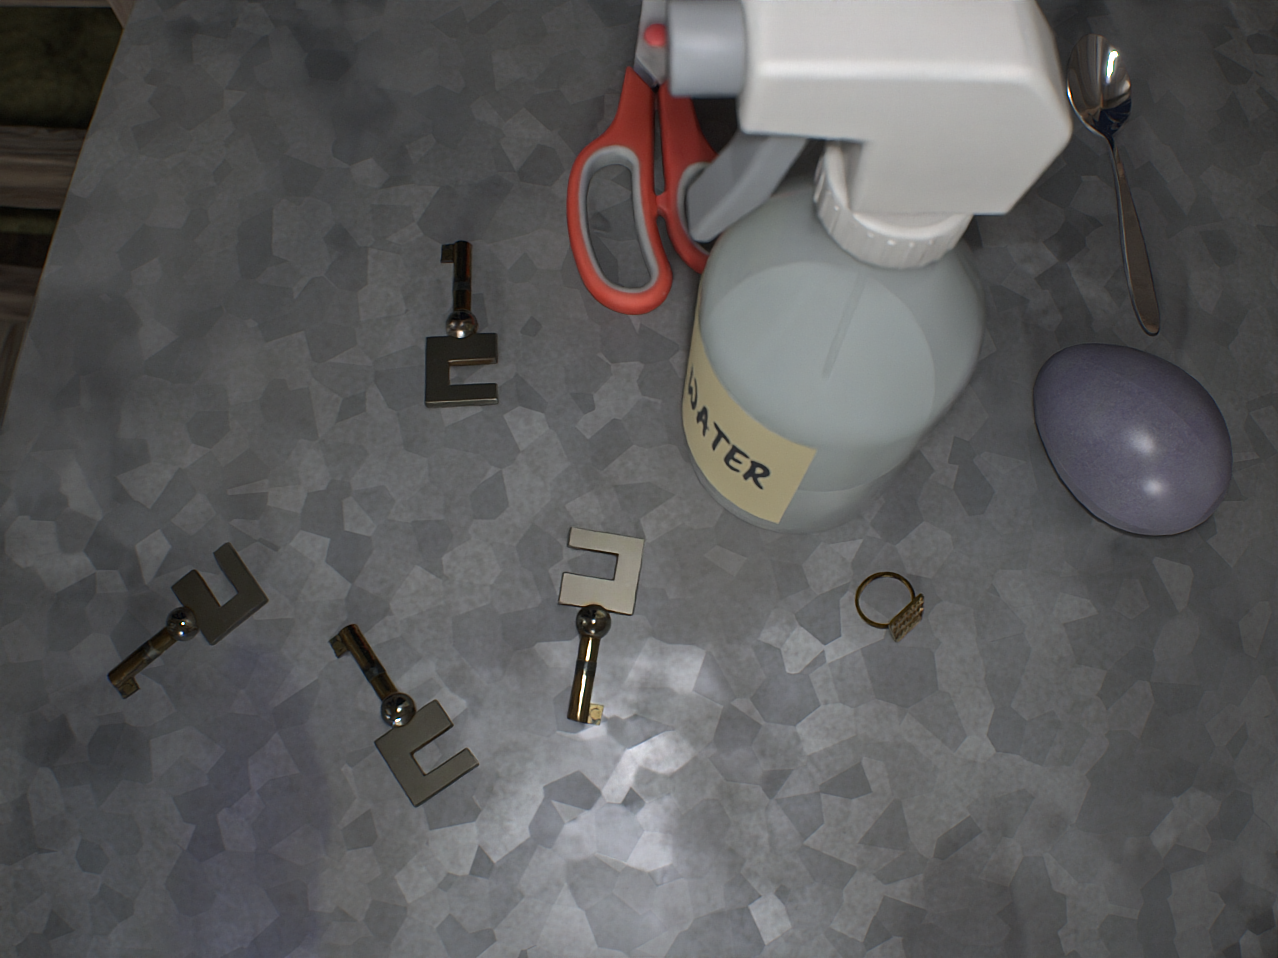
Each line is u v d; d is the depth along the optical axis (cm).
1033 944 39.5
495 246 45.9
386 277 45.5
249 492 43.2
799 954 39.4
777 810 40.7
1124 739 41.4
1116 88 47.8
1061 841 40.5
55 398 44.0
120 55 48.2
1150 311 45.6
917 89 20.8
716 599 42.6
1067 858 40.3
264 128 47.2
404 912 39.5
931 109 21.5
